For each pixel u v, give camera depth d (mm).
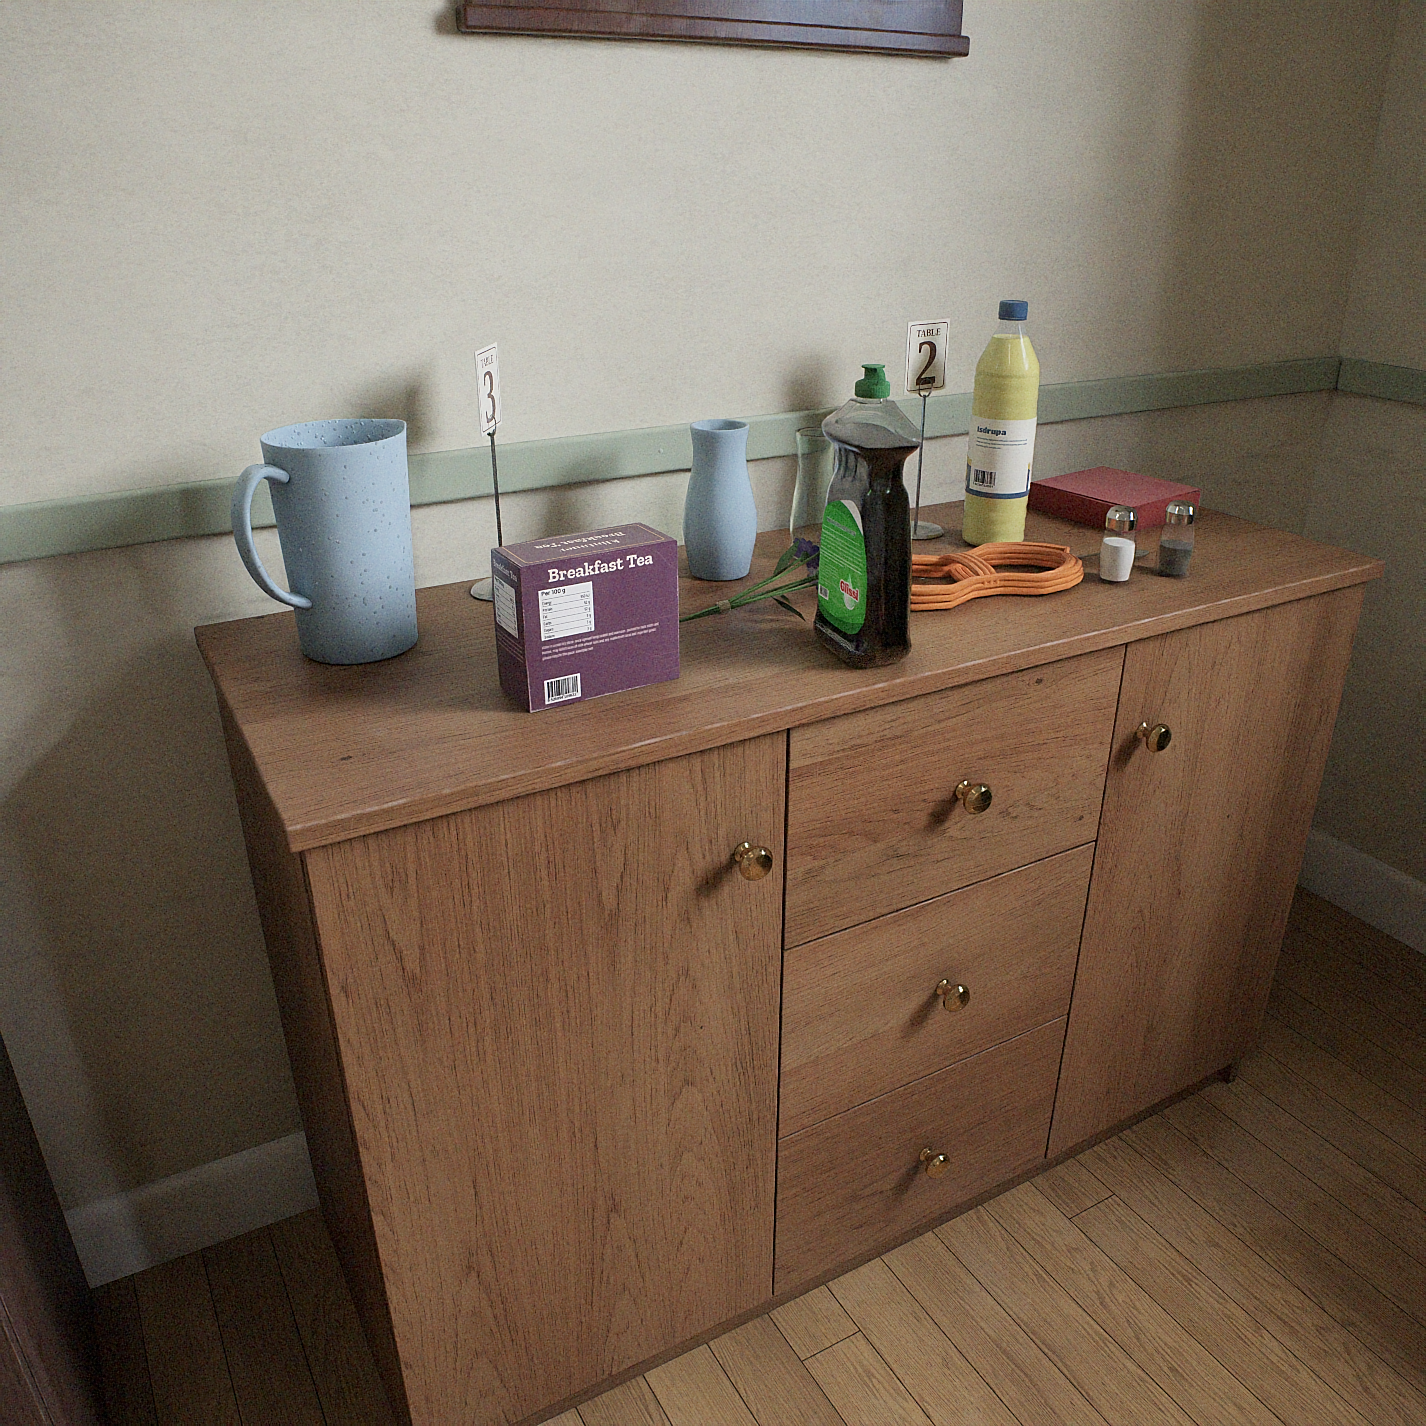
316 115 1134
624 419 1416
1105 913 1435
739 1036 1193
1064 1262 1517
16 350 1081
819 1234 1388
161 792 1302
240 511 1038
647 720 1025
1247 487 2040
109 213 1078
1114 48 1567
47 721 1215
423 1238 1083
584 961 1057
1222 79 1680
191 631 1256
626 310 1367
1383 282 1933
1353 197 1910
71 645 1200
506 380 1327
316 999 1022
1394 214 1891
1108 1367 1378
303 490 1055
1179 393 1845
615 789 1005
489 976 1012
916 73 1437
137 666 1241
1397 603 2035
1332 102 1807
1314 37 1739
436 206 1221
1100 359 1760
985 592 1304
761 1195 1306
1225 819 1493
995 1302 1463
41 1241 1191
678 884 1079
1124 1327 1427
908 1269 1509
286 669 1126
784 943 1176
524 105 1226
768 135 1372
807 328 1494
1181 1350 1397
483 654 1160
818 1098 1292
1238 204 1786
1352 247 1953
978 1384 1361
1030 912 1359
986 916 1320
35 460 1123
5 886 1253
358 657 1131
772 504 1565
